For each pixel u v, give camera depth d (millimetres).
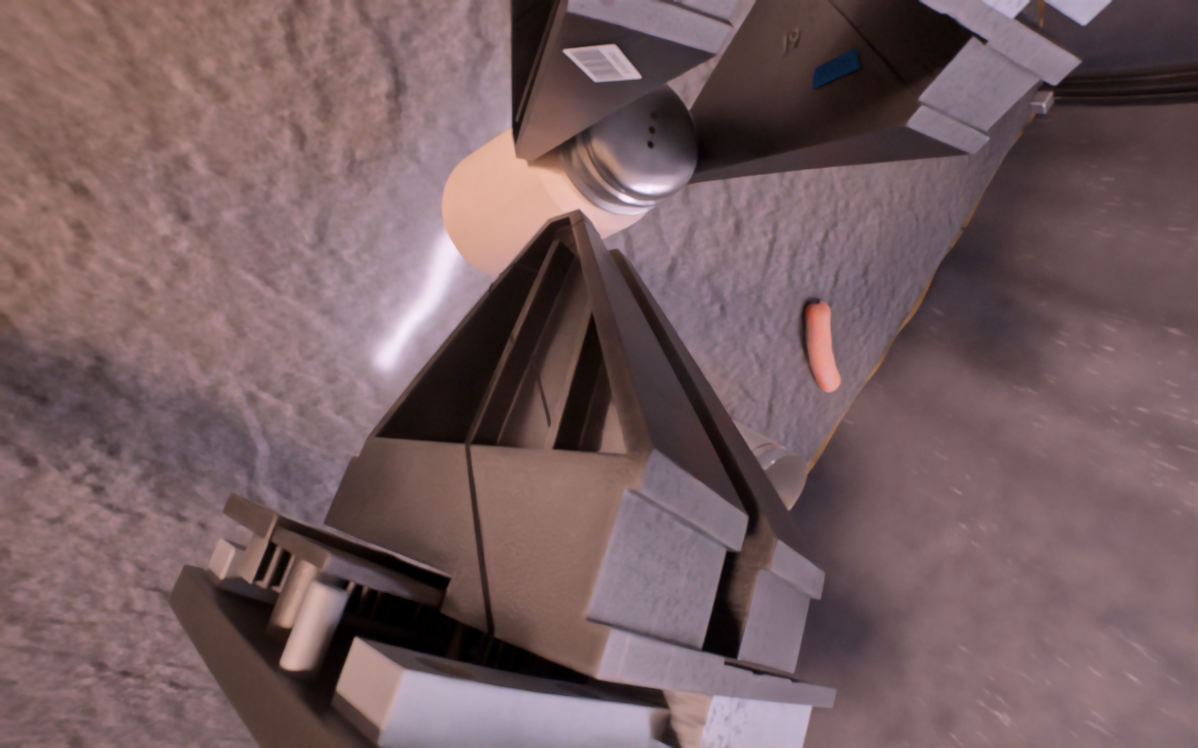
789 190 458
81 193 235
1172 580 387
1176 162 489
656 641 58
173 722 384
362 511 92
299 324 317
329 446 359
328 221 301
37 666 316
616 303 96
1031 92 588
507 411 117
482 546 70
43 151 222
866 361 629
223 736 413
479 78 307
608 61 85
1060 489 462
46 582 298
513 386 118
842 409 645
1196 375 423
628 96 102
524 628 59
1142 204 494
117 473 295
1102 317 483
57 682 327
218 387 307
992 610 468
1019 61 86
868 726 500
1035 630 438
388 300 338
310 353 328
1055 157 570
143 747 380
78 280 249
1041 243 555
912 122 97
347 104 279
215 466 324
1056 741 398
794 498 469
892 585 542
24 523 280
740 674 71
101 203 241
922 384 602
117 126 232
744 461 101
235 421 320
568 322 120
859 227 524
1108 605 407
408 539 80
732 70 145
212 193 265
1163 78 508
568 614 56
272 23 245
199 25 231
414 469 88
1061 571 437
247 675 51
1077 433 467
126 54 222
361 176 300
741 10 364
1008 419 520
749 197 440
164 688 368
